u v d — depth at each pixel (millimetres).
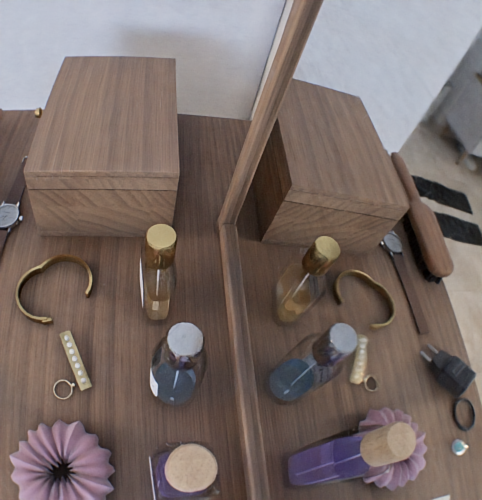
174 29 632
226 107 792
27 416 319
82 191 386
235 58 698
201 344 272
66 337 365
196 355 269
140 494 306
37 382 341
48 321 371
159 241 327
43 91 688
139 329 399
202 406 369
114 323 396
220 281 453
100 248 442
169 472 189
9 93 671
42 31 581
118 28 611
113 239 452
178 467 191
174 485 197
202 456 197
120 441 331
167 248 327
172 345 267
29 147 504
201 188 526
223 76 729
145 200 413
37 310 382
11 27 557
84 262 416
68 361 361
